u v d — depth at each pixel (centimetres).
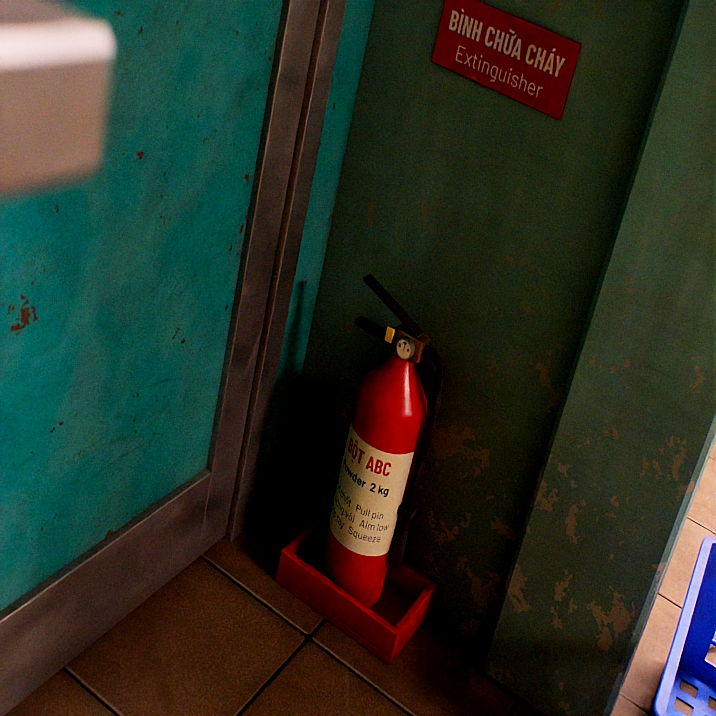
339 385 157.8
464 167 138.4
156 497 136.8
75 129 26.0
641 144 121.1
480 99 135.0
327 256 153.5
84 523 123.0
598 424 131.4
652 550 131.5
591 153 128.8
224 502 153.6
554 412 139.7
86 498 121.5
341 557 148.6
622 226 123.9
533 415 141.5
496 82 132.8
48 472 112.9
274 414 157.0
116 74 100.2
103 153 102.5
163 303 121.9
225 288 134.0
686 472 126.7
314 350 158.8
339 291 153.8
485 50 132.6
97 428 118.5
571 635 140.6
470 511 150.5
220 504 152.6
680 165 118.7
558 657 142.5
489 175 136.8
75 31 25.3
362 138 145.7
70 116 25.6
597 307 127.9
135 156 107.3
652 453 128.5
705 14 113.5
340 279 153.2
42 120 24.8
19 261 97.0
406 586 157.9
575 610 139.4
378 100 142.9
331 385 158.6
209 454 145.9
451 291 143.8
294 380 159.3
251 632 143.9
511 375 141.9
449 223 141.5
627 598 134.9
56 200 98.7
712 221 118.2
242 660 139.0
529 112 131.9
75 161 26.4
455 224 141.1
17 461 107.3
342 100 141.0
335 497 149.2
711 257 119.2
